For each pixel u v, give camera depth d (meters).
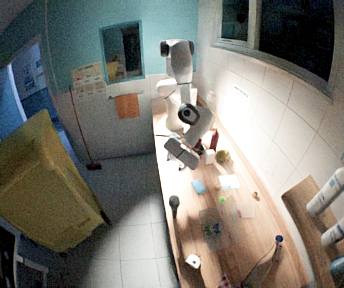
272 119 0.601
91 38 1.093
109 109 1.680
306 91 0.357
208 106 1.411
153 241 1.249
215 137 0.871
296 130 0.449
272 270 0.353
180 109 0.626
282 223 0.498
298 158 0.446
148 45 1.322
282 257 0.386
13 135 0.509
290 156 0.497
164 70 1.543
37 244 0.823
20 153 0.420
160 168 0.885
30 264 0.395
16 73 1.434
